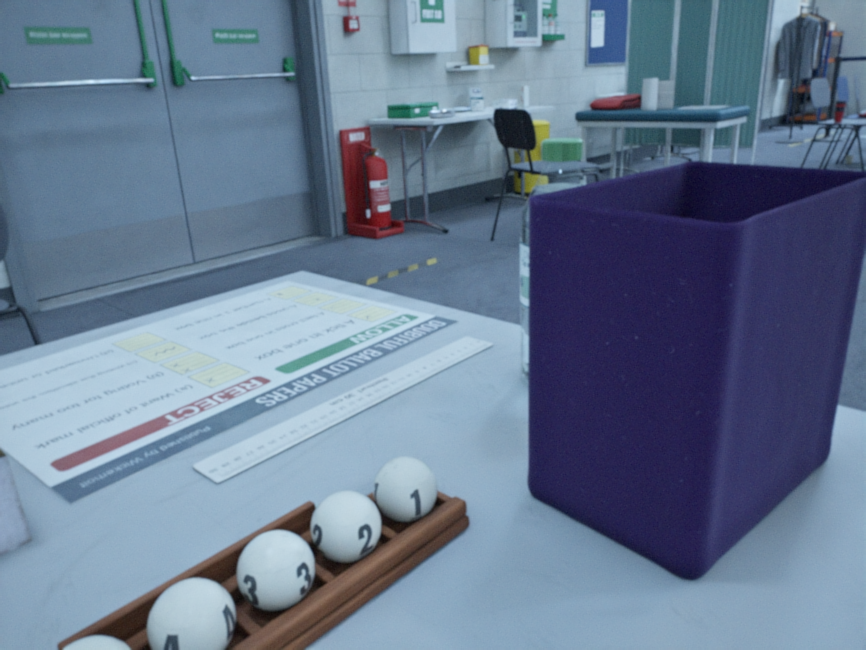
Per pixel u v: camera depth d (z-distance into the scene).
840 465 0.451
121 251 3.662
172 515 0.435
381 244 4.240
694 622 0.331
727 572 0.362
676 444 0.339
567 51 5.989
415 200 4.987
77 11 3.276
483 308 2.995
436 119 4.165
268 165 4.213
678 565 0.356
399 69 4.621
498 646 0.323
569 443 0.397
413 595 0.358
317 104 4.213
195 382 0.626
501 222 4.683
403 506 0.383
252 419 0.554
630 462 0.365
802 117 10.162
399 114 4.383
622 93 6.581
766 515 0.401
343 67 4.282
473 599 0.353
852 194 0.373
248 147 4.088
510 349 0.667
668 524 0.356
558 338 0.382
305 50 4.148
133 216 3.671
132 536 0.417
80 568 0.391
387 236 4.433
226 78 3.783
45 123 3.274
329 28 4.148
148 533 0.419
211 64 3.816
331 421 0.539
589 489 0.394
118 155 3.550
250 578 0.323
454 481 0.456
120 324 0.796
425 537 0.381
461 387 0.592
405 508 0.383
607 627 0.331
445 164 5.144
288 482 0.464
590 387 0.373
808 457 0.429
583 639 0.325
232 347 0.705
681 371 0.326
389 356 0.665
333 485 0.458
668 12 5.595
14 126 3.183
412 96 4.758
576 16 5.980
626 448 0.365
